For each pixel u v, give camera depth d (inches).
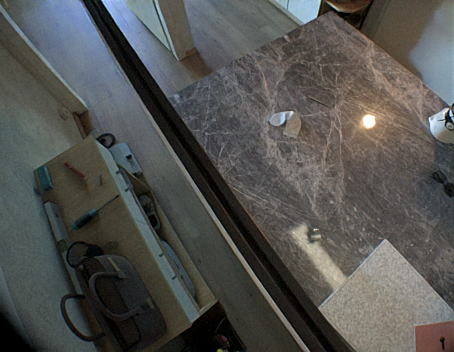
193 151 16.53
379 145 48.58
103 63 97.35
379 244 40.65
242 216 14.60
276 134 50.11
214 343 43.63
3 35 54.36
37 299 25.53
